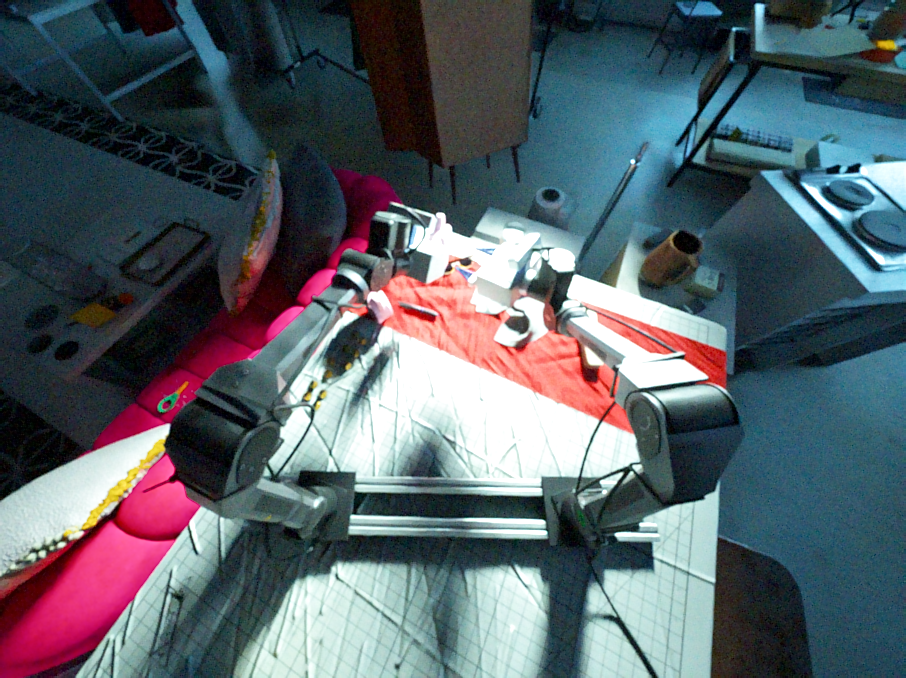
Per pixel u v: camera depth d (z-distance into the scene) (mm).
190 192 2574
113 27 4275
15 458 1585
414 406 750
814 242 1038
